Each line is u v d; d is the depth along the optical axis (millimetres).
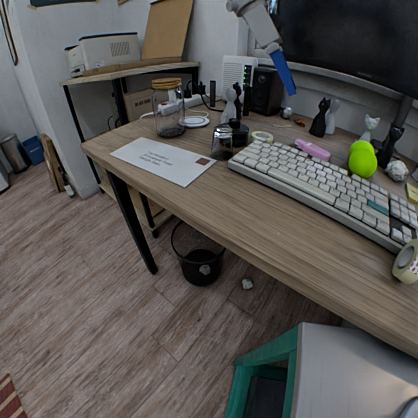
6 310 711
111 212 1312
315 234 231
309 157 389
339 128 580
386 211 222
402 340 124
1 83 1349
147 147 411
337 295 169
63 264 978
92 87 1084
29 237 1111
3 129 1609
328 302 174
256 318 803
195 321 798
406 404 95
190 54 809
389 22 217
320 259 203
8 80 1404
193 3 625
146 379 607
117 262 1015
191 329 771
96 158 411
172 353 692
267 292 895
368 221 213
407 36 208
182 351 700
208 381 613
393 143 339
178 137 453
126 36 760
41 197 1457
